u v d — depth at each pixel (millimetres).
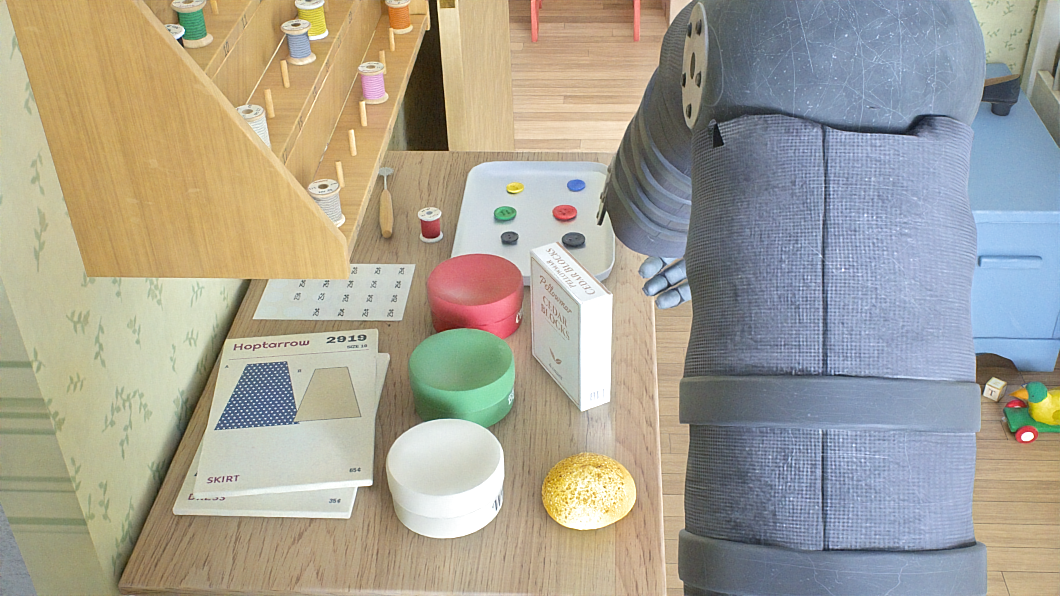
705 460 378
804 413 352
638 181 643
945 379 362
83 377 886
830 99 363
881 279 357
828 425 350
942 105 370
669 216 641
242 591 914
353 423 1043
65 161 833
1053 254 2368
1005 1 2793
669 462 2335
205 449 1021
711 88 385
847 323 354
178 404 1083
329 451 1015
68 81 797
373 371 1102
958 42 371
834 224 357
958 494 361
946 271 366
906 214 357
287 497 981
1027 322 2466
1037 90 2807
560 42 4002
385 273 1257
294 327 1185
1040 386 2313
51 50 784
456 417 1039
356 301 1217
